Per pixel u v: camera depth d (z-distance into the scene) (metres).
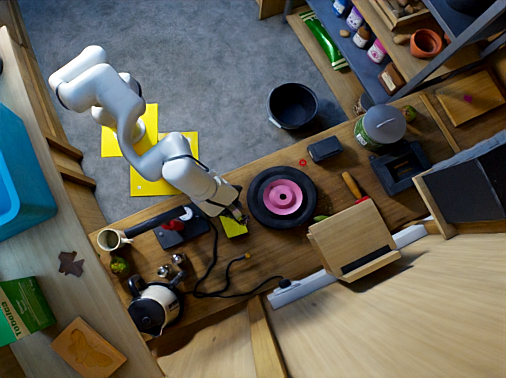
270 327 1.048
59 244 0.864
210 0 2.592
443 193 1.073
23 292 0.766
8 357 0.852
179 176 0.932
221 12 2.582
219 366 0.915
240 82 2.519
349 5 2.069
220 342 1.153
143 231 1.037
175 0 2.581
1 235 0.780
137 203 2.388
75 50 2.501
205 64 2.525
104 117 1.315
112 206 2.378
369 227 1.088
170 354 1.251
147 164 0.981
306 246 1.507
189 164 0.942
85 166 2.402
